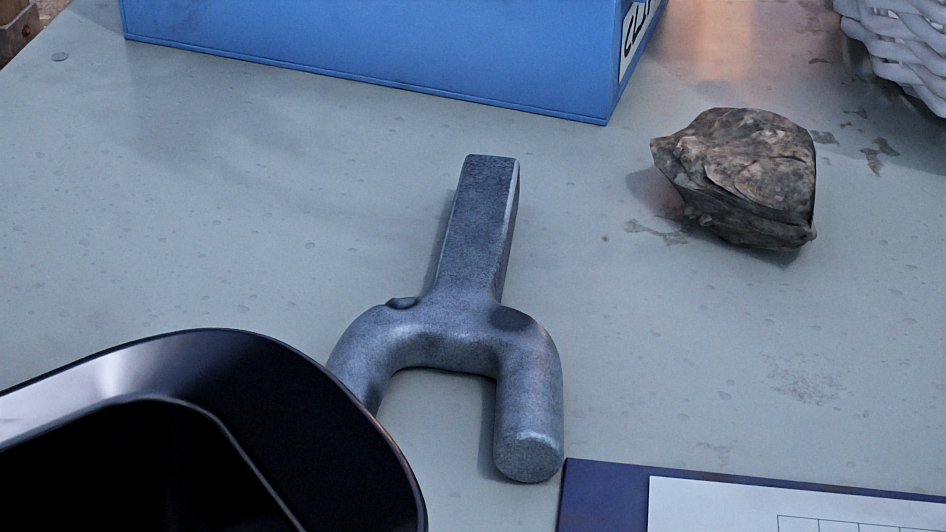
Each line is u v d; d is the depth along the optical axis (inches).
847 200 25.93
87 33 30.96
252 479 17.38
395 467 16.85
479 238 23.41
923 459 20.83
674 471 20.50
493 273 22.79
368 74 29.10
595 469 20.54
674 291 23.90
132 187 26.37
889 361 22.50
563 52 27.26
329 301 23.74
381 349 21.50
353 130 27.85
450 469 20.72
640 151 27.22
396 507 16.42
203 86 29.19
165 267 24.49
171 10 29.86
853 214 25.59
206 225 25.43
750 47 30.32
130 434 18.53
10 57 93.38
